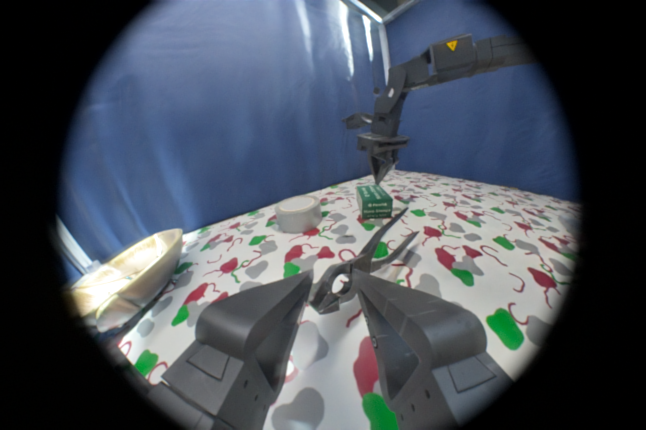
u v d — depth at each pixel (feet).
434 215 0.803
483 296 0.263
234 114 1.013
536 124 0.524
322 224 0.947
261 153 1.303
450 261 0.444
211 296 0.445
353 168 2.066
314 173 1.691
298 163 1.550
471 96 0.998
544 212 0.426
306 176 1.685
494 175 1.078
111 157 0.506
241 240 0.867
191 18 0.462
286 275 0.557
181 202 0.969
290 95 1.245
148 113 0.596
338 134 1.735
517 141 0.747
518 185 0.866
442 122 1.485
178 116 0.773
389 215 0.878
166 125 0.730
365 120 0.752
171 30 0.431
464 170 1.429
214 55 0.710
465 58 0.219
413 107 1.754
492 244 0.428
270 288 0.168
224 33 0.658
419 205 0.981
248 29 0.755
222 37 0.667
